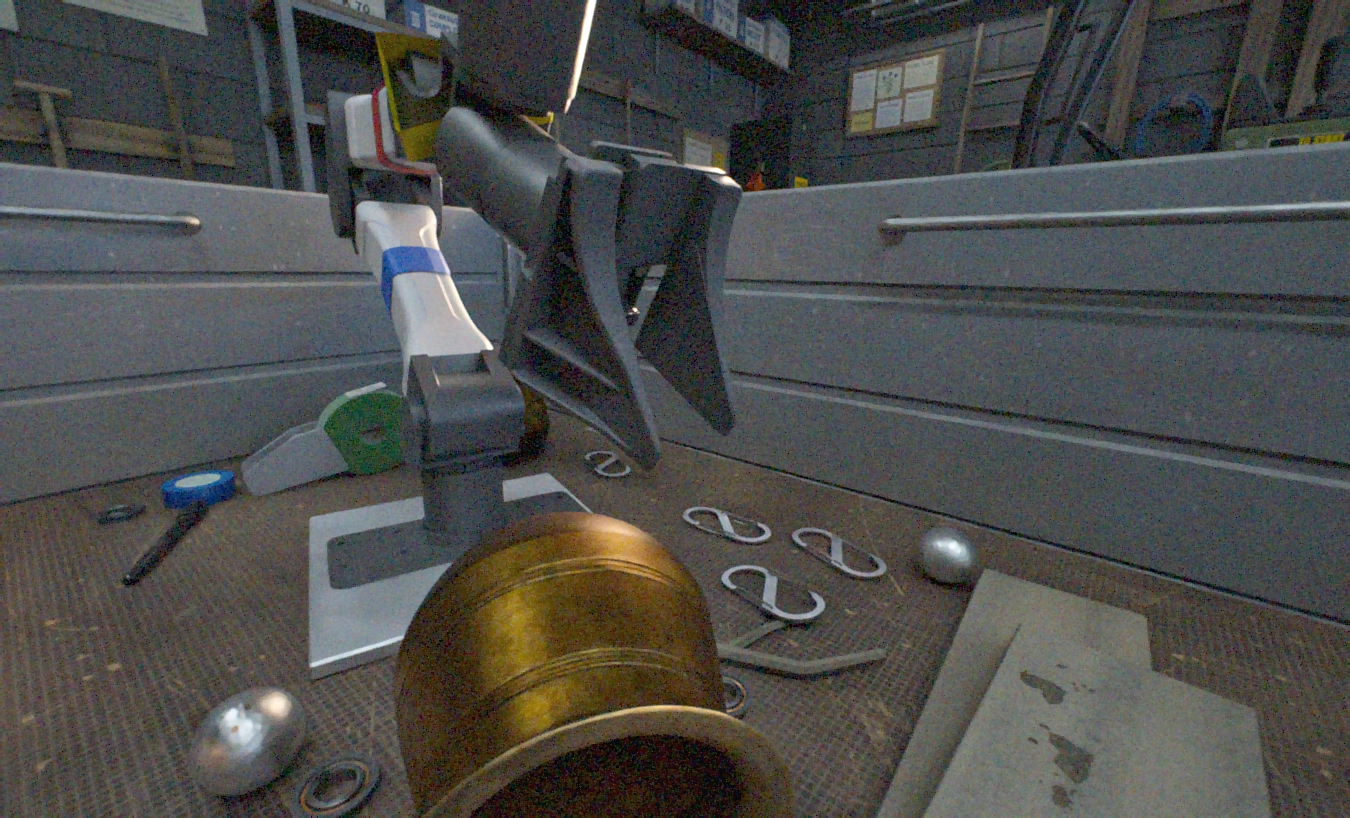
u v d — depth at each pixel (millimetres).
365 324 767
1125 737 236
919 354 537
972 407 517
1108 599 413
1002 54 3396
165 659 336
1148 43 2987
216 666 331
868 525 527
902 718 300
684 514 533
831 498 588
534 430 670
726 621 381
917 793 233
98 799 249
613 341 221
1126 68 3020
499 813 232
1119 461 453
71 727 286
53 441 558
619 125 3356
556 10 238
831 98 4093
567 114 3064
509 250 903
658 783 241
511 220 263
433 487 425
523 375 250
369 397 619
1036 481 493
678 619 205
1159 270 417
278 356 694
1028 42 3306
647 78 3468
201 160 1915
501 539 221
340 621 356
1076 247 446
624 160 238
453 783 157
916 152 3795
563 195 203
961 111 3590
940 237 508
